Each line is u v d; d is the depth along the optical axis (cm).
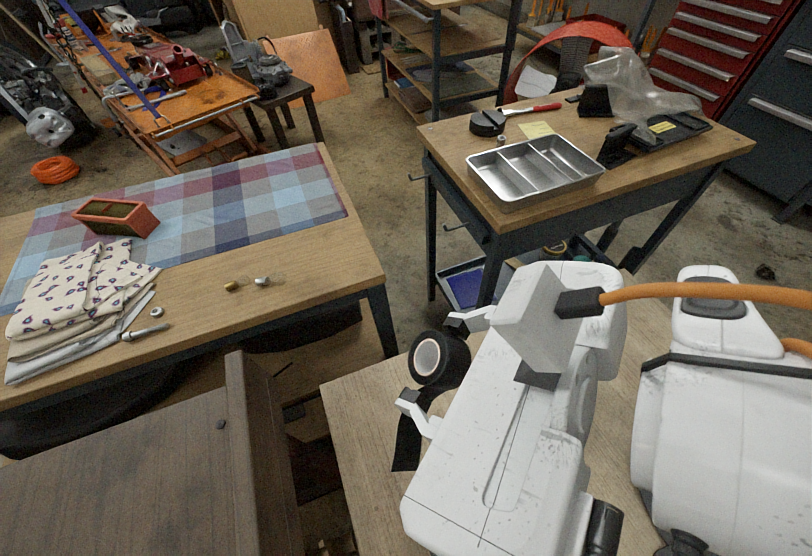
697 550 12.0
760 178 175.0
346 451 46.6
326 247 59.1
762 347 12.8
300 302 52.2
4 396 44.5
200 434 38.5
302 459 57.5
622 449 45.4
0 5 325.1
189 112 162.7
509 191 69.3
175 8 383.2
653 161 74.2
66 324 48.5
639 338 55.4
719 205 185.3
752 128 171.1
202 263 58.0
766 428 10.8
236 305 52.1
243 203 67.7
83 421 70.9
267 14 255.8
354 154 232.6
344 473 45.0
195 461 36.8
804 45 145.2
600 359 19.5
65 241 62.8
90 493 35.3
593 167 69.0
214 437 38.3
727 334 13.9
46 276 54.2
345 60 315.7
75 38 222.1
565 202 66.9
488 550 13.6
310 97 212.7
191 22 406.4
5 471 37.0
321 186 70.1
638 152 76.5
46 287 51.8
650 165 73.3
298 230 62.0
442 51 185.0
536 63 317.1
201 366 84.6
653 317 57.7
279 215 64.9
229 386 34.8
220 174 74.4
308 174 73.0
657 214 182.9
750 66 179.0
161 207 68.0
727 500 11.0
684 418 12.0
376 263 56.3
